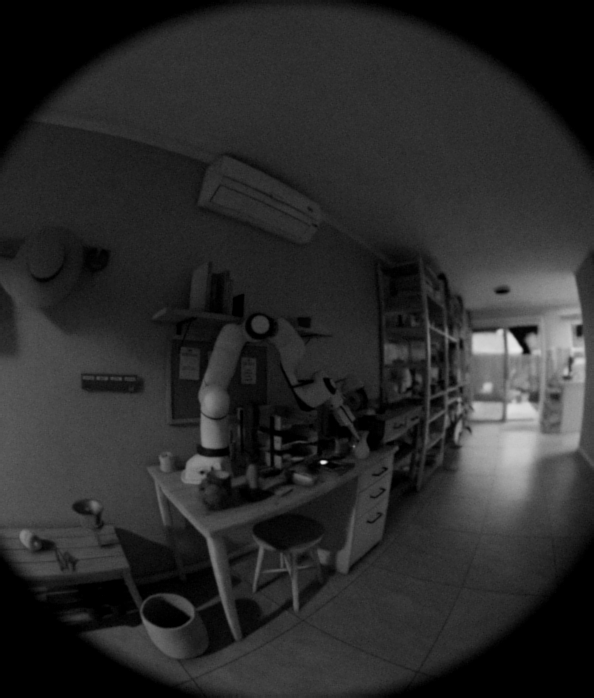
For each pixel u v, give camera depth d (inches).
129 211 38.32
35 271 23.12
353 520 44.71
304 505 53.76
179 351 46.55
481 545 41.78
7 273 21.65
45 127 19.36
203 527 23.79
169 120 34.62
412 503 75.74
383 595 34.57
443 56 16.71
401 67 22.03
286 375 45.60
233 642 22.56
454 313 138.13
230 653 19.82
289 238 67.42
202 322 46.82
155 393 43.03
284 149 49.40
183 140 42.04
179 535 41.97
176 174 44.69
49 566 14.66
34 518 21.01
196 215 49.17
